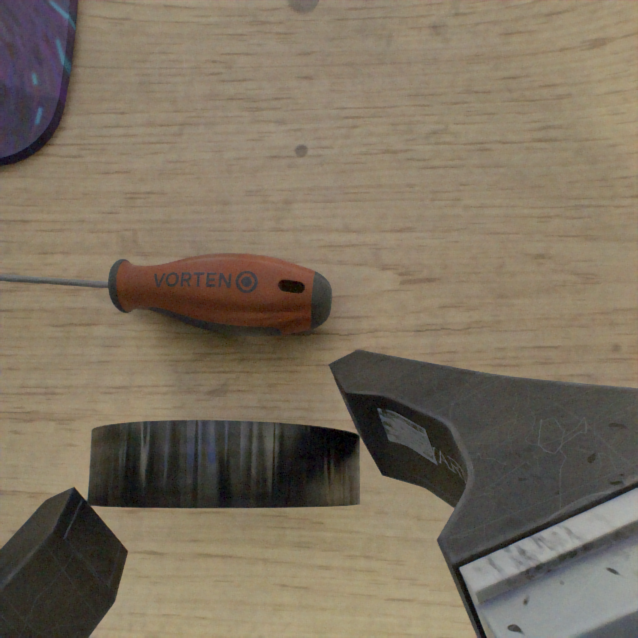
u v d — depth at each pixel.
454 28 0.195
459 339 0.181
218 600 0.177
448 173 0.189
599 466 0.063
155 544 0.180
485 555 0.060
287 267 0.166
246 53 0.200
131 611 0.178
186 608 0.177
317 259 0.188
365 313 0.185
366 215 0.189
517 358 0.179
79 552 0.122
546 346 0.179
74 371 0.190
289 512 0.178
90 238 0.195
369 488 0.177
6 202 0.199
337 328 0.185
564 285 0.181
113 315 0.191
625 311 0.179
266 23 0.201
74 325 0.192
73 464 0.186
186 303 0.167
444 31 0.195
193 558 0.179
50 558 0.114
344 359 0.127
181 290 0.166
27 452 0.187
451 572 0.065
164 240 0.193
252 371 0.185
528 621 0.053
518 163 0.187
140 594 0.179
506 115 0.190
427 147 0.190
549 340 0.179
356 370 0.118
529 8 0.193
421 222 0.187
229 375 0.186
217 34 0.201
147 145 0.198
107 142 0.200
